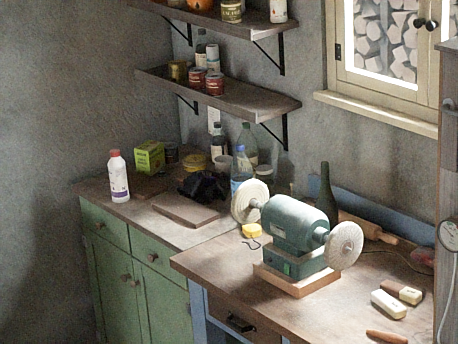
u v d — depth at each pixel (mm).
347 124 3306
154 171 3892
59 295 4017
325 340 2722
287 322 2818
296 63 3419
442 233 2186
